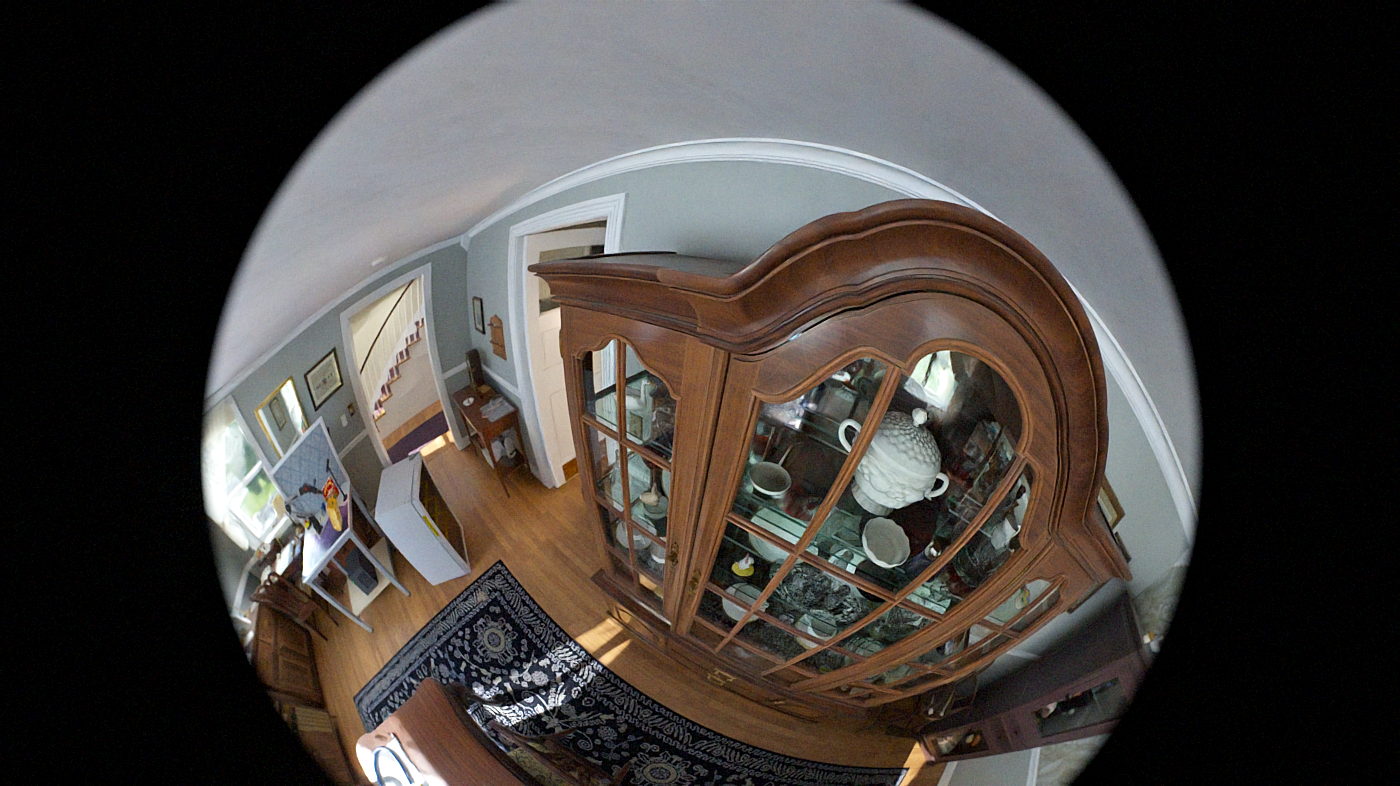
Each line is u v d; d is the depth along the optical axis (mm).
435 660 882
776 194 517
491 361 1977
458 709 406
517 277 1272
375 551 1068
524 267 1236
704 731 1090
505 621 1404
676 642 1062
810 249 202
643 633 1357
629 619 1322
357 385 985
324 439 513
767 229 595
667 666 1441
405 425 2628
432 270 1288
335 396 722
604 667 1359
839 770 708
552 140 294
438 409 3006
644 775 755
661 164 576
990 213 164
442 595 1336
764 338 303
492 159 259
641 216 736
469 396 2004
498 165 321
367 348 1828
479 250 1381
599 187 720
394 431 2484
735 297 266
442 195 308
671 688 1323
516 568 1748
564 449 2287
